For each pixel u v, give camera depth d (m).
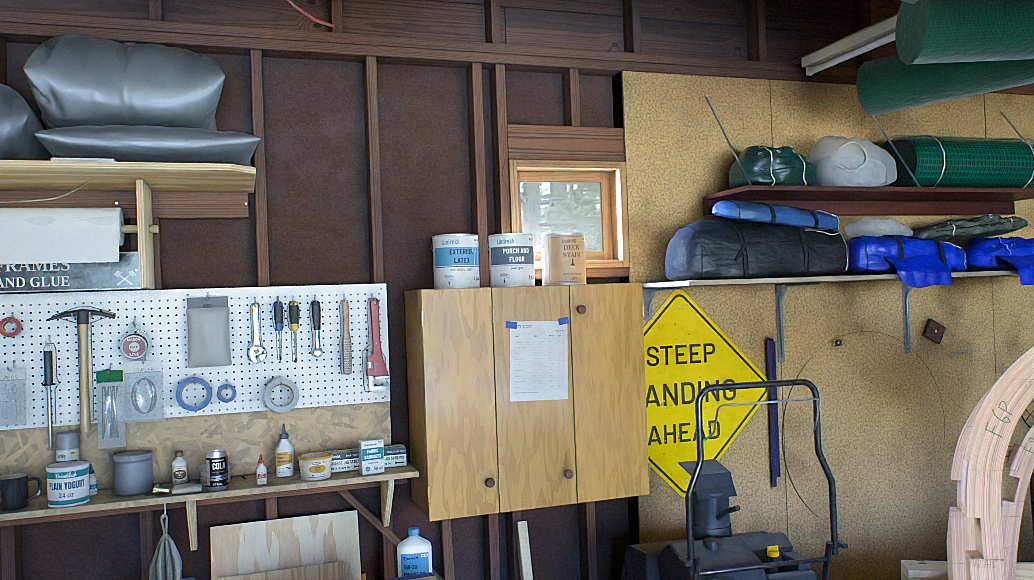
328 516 2.967
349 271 3.111
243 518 2.971
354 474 2.810
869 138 3.778
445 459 2.805
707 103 3.508
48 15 2.714
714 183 3.511
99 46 2.465
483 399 2.853
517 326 2.897
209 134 2.470
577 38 3.431
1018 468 2.810
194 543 2.729
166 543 2.530
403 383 3.168
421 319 2.785
